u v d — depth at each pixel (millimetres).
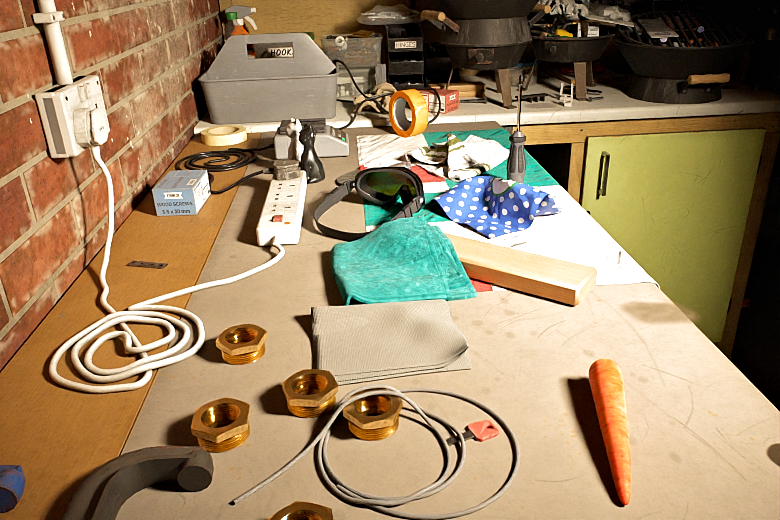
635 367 690
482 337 753
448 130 1650
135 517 523
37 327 816
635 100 1828
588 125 1783
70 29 966
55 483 562
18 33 819
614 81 2088
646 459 566
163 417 637
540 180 1259
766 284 2849
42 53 875
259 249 1002
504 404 640
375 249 927
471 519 511
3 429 629
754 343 2441
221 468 571
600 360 647
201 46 1845
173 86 1521
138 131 1248
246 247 1011
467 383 673
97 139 882
